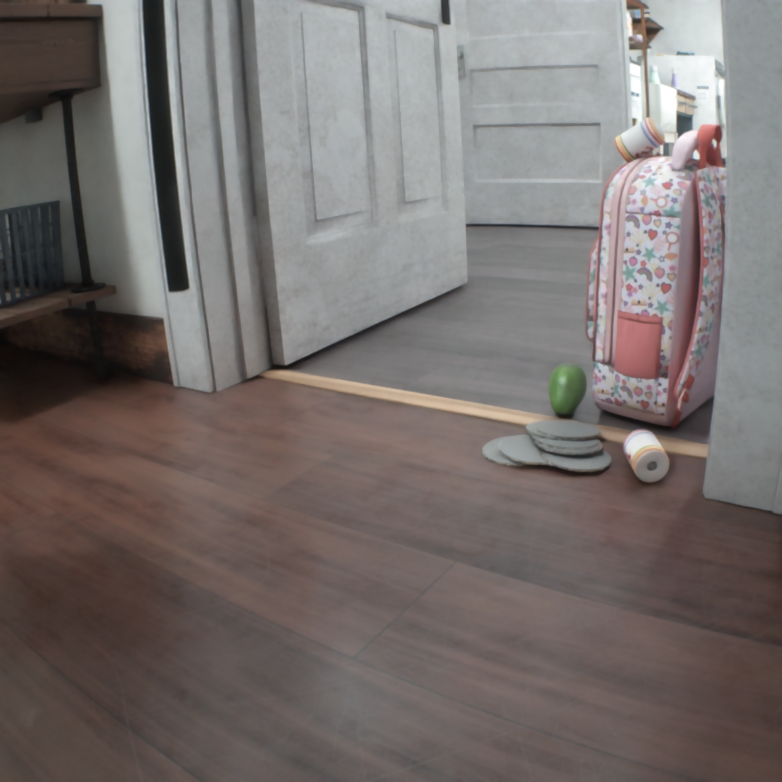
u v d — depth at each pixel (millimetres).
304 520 874
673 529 786
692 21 5809
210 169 1254
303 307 1485
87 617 689
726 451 807
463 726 533
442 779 480
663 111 4465
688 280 975
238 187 1305
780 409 750
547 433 1022
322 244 1511
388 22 1616
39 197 1561
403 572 754
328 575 756
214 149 1252
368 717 550
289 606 706
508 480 941
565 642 621
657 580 695
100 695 575
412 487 941
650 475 893
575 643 618
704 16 5720
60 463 1077
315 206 1476
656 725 505
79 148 1401
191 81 1173
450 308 1903
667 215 936
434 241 1950
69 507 931
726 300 752
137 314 1447
